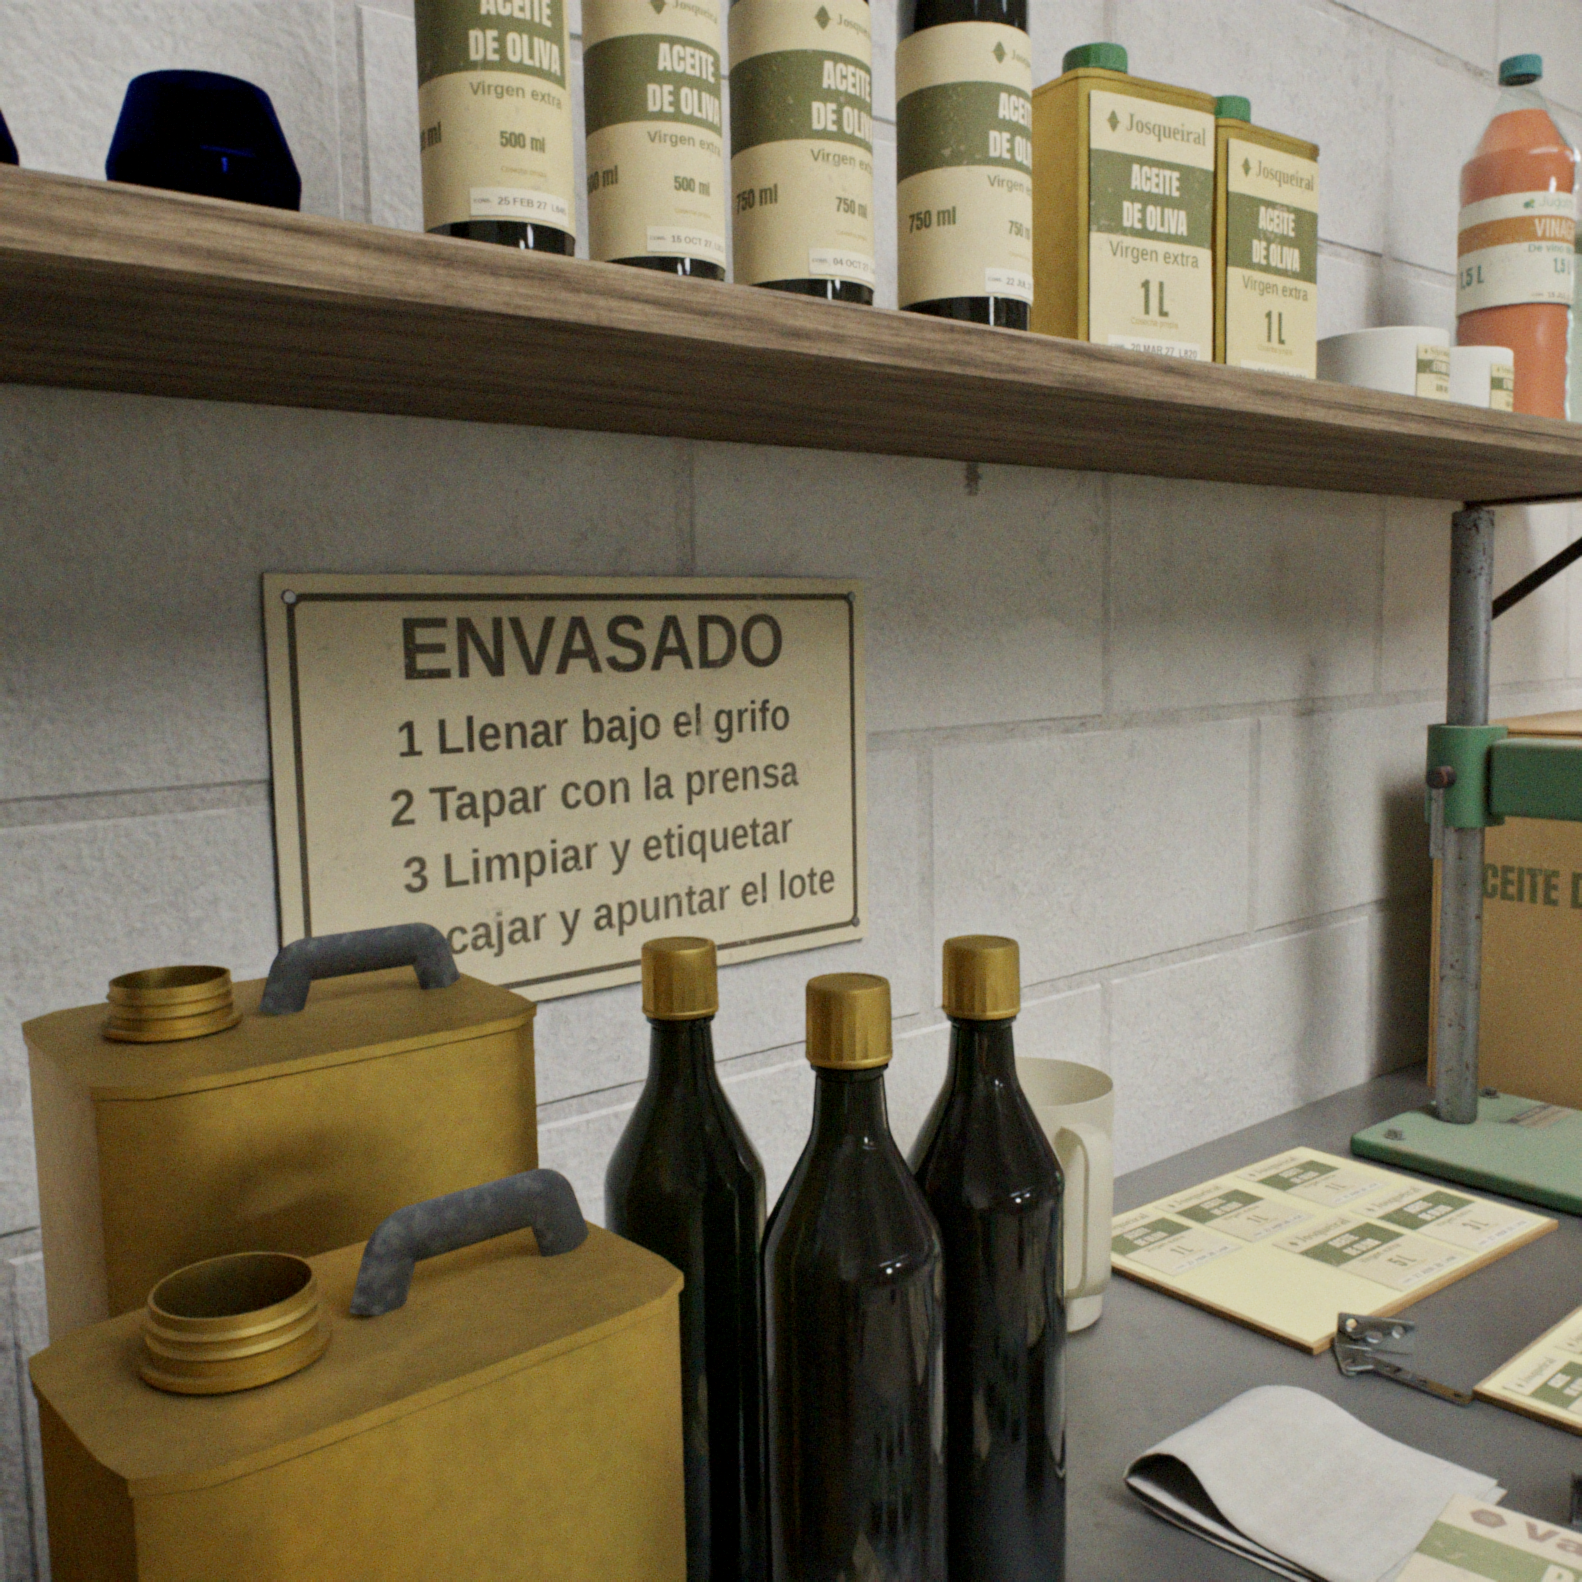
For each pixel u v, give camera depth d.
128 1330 0.386
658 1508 0.404
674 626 0.899
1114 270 0.895
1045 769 1.131
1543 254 1.232
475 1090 0.517
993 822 1.098
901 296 0.828
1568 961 1.303
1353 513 1.376
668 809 0.906
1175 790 1.235
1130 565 1.179
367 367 0.646
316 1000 0.554
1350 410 0.923
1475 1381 0.863
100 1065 0.474
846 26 0.749
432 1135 0.508
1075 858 1.160
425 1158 0.507
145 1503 0.319
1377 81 1.352
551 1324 0.384
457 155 0.623
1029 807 1.122
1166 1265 1.010
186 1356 0.349
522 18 0.620
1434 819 1.205
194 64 0.710
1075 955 1.169
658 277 0.598
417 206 0.784
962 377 0.712
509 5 0.618
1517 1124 1.244
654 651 0.891
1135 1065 1.227
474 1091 0.517
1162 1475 0.754
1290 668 1.329
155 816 0.724
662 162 0.685
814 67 0.744
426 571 0.802
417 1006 0.542
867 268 0.771
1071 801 1.152
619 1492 0.394
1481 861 1.227
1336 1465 0.760
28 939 0.691
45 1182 0.512
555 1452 0.379
